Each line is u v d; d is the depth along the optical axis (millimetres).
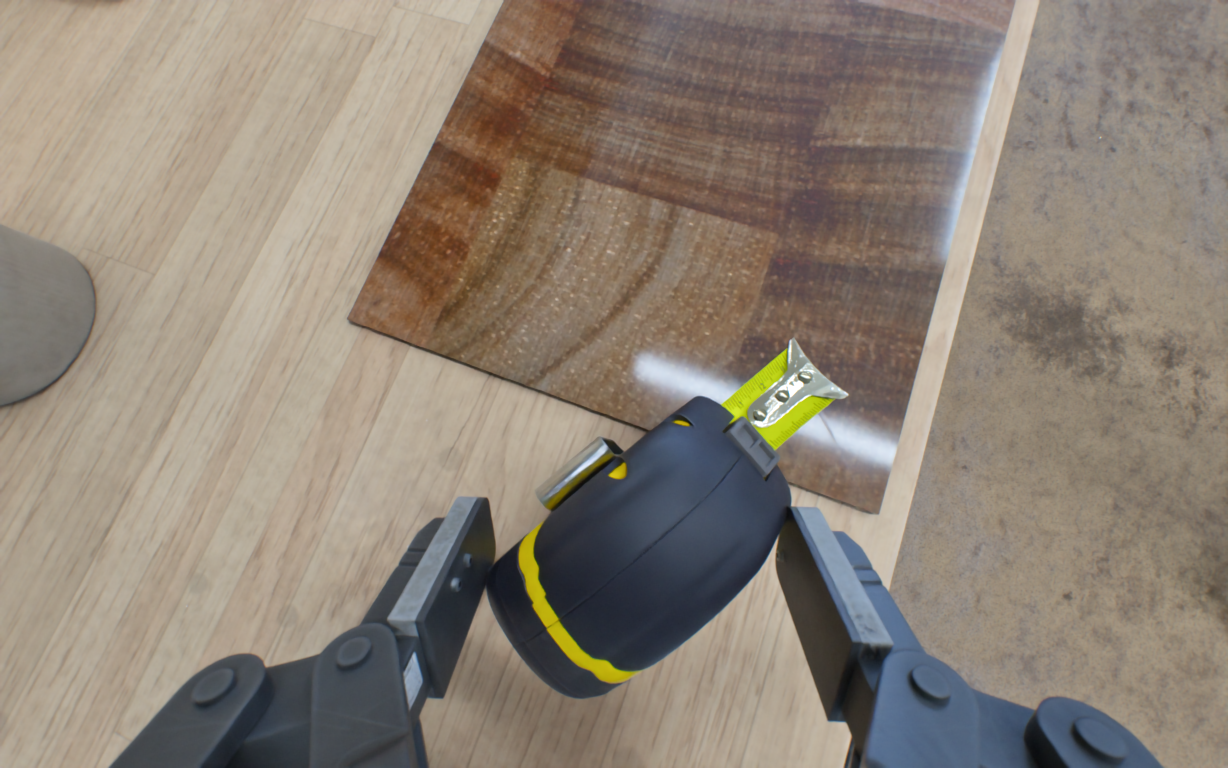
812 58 193
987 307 1064
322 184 204
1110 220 1082
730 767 148
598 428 173
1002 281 1073
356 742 62
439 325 182
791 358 158
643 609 87
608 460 105
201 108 218
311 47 220
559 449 172
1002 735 66
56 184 216
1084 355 1026
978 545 966
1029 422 1007
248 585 171
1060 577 942
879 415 162
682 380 170
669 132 192
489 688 158
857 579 87
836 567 89
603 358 174
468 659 160
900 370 165
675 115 193
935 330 170
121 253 205
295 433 182
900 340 167
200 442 184
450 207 193
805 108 189
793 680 151
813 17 197
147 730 63
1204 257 1048
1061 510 967
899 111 185
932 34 191
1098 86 1152
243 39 224
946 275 174
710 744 149
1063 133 1134
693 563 87
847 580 86
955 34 191
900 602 956
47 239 210
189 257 202
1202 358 1005
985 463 997
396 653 73
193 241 203
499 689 158
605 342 176
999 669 918
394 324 184
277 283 196
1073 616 927
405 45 216
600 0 208
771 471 110
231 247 201
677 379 171
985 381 1031
